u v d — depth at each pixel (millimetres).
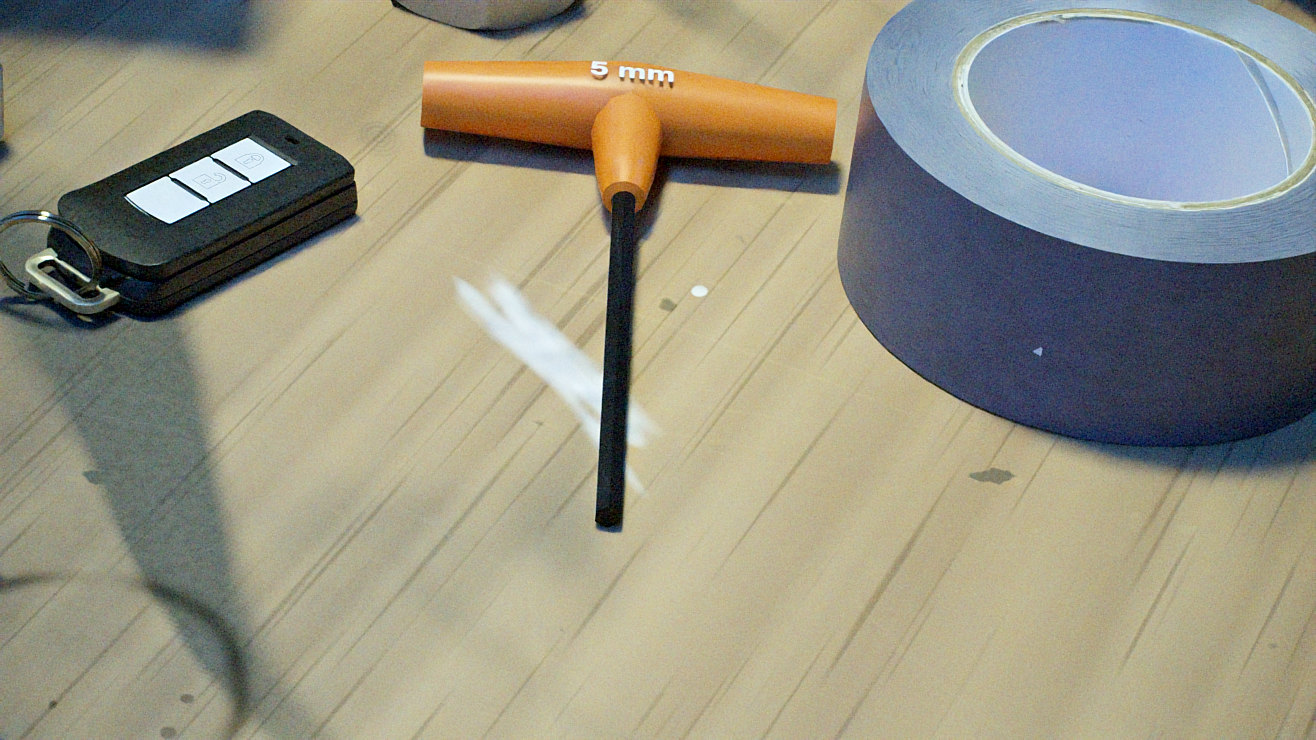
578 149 755
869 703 609
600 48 793
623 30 801
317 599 617
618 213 715
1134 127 750
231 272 697
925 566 643
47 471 640
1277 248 661
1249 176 735
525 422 668
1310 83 718
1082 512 662
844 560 642
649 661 612
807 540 646
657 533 643
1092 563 649
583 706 600
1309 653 633
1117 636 631
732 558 639
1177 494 670
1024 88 738
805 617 627
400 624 614
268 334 684
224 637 605
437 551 632
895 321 696
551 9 800
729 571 636
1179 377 672
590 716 598
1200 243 660
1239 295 661
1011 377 679
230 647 603
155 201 696
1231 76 730
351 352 682
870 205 697
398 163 743
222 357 676
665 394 681
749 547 643
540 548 636
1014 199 666
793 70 794
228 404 663
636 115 735
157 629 605
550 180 743
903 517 655
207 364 674
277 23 788
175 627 606
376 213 725
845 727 602
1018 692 615
